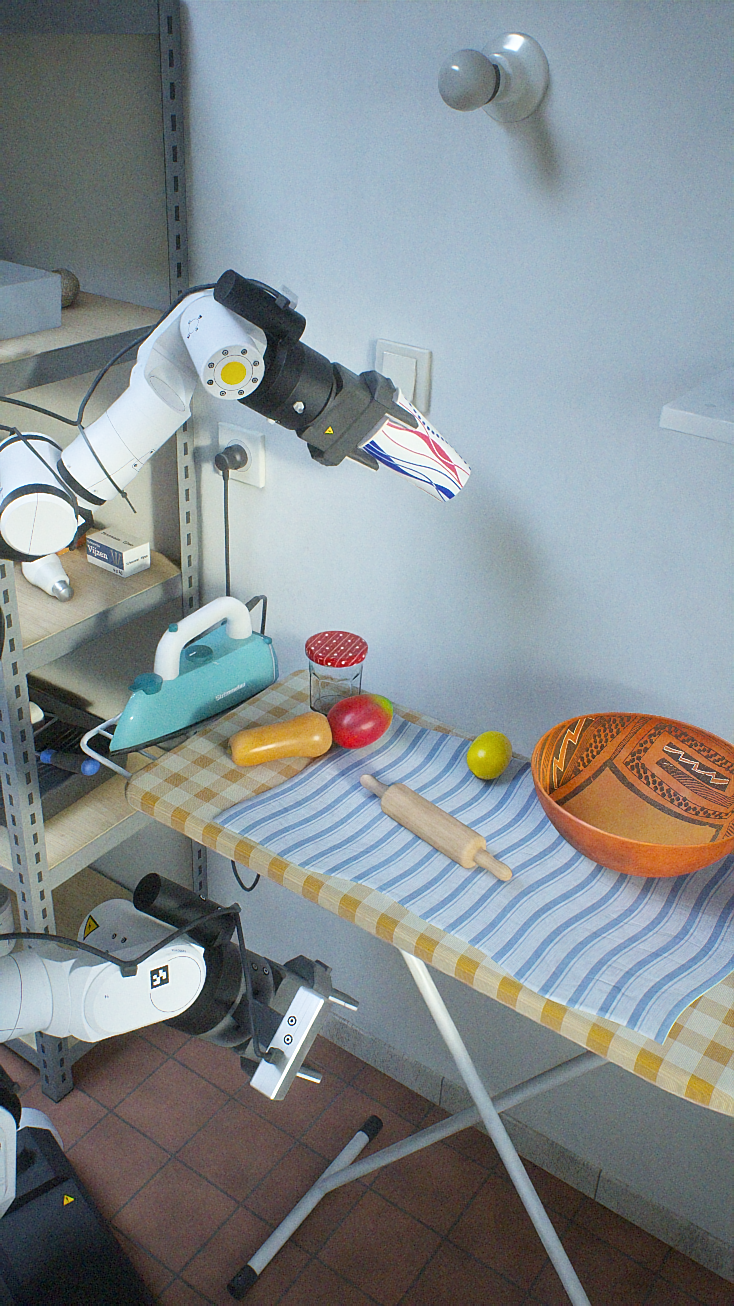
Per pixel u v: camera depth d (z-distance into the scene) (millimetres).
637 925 1259
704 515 1383
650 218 1286
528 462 1493
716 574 1403
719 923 1267
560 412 1439
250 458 1753
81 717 2138
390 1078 2154
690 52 1199
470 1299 1802
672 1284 1840
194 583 1920
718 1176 1784
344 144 1470
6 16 1324
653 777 1425
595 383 1398
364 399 1275
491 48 1301
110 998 935
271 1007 1079
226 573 1831
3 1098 1316
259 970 1066
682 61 1207
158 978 961
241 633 1646
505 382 1467
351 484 1675
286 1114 2076
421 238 1458
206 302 1189
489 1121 1511
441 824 1331
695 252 1272
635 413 1383
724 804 1362
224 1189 1944
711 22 1178
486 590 1609
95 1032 940
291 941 2185
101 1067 2146
